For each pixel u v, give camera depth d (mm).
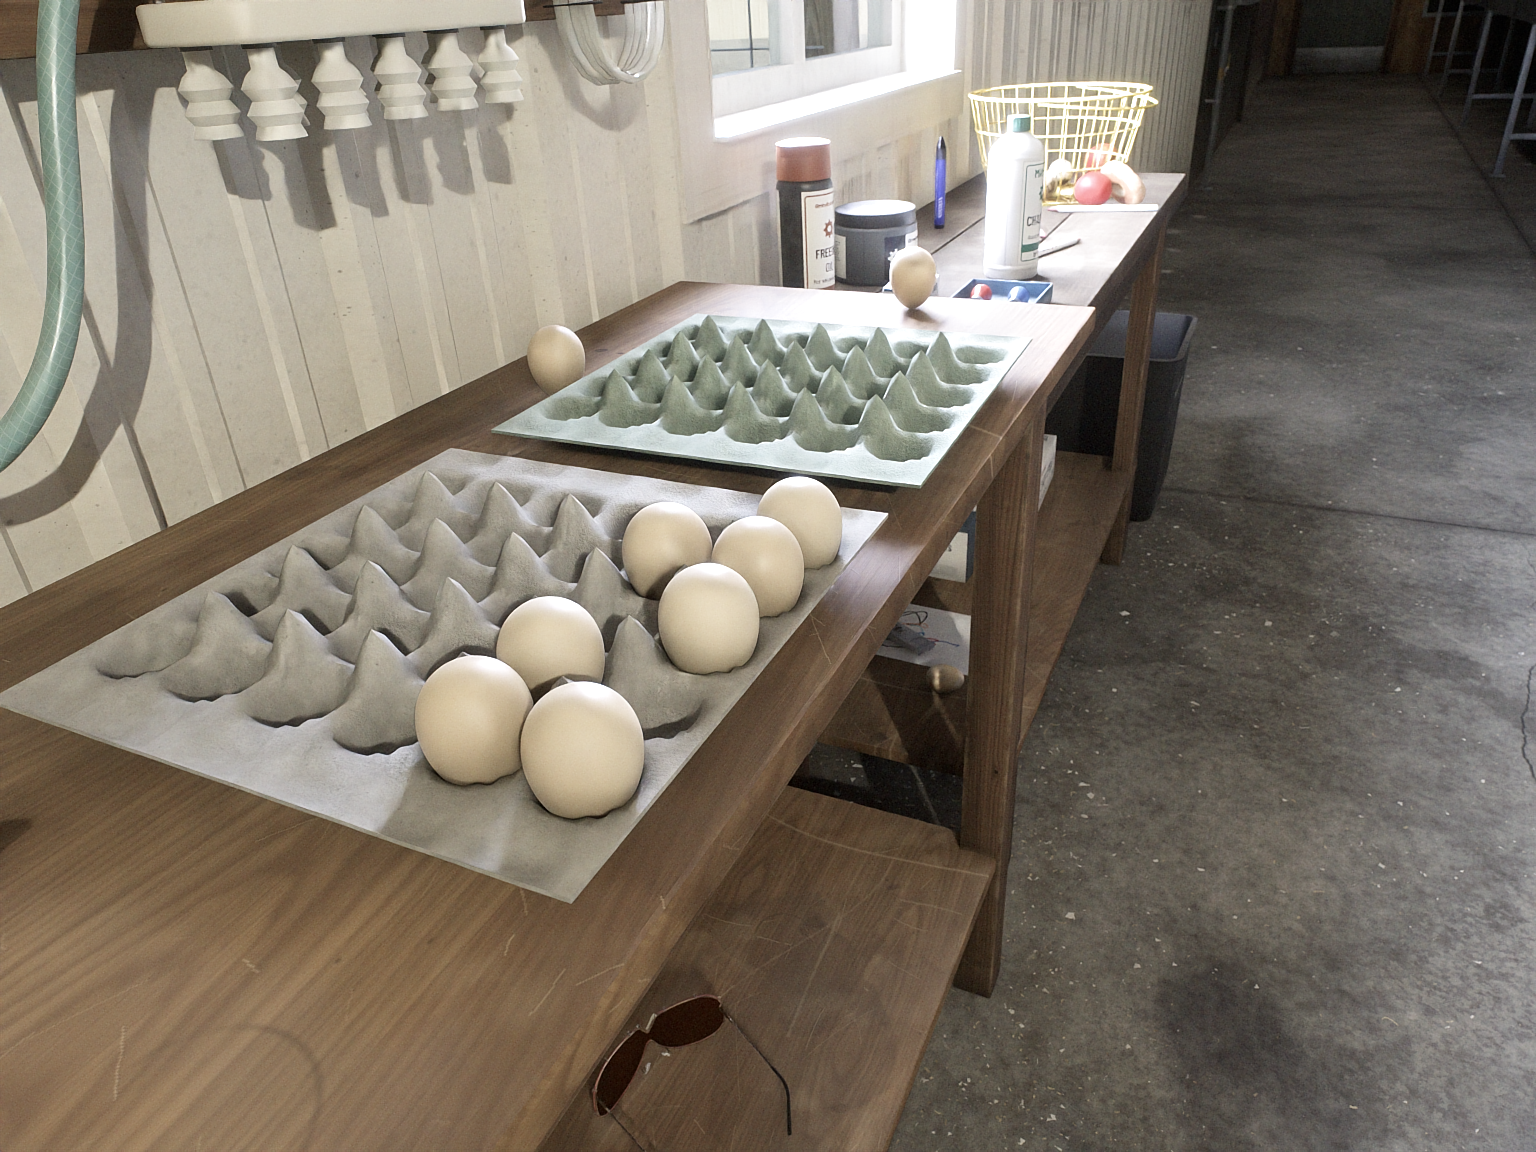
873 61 1813
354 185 749
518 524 577
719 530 575
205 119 572
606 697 370
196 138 579
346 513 605
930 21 1876
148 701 445
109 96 602
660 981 1111
